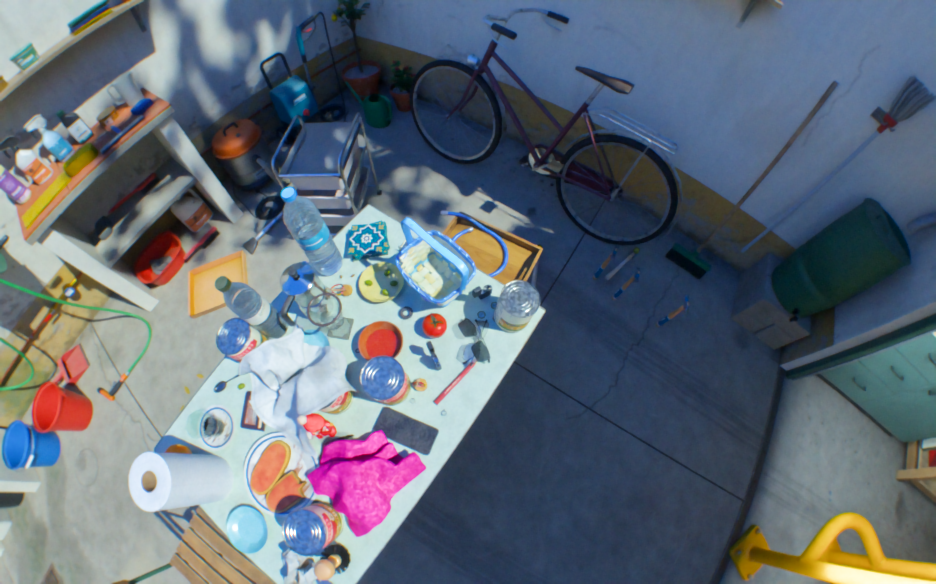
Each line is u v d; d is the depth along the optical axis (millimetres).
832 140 1068
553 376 1623
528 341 1692
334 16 1765
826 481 1397
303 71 2059
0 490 809
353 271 964
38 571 833
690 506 1367
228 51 1509
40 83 750
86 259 1110
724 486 1407
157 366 1468
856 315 1249
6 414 1071
